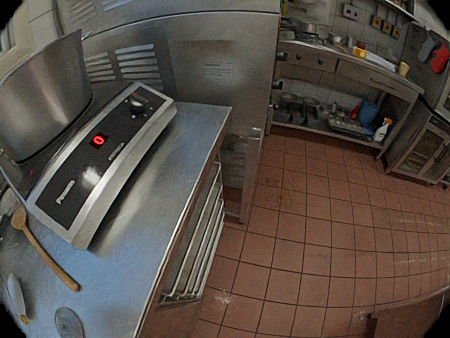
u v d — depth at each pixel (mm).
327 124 1531
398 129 1134
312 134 1723
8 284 113
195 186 286
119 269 198
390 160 1284
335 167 1440
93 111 276
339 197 1248
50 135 218
